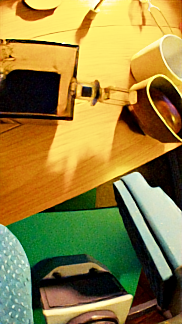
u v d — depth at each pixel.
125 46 0.314
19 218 0.287
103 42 0.299
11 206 0.280
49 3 0.243
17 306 0.055
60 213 0.450
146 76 0.296
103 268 0.464
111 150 0.328
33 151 0.284
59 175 0.302
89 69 0.297
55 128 0.291
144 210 0.051
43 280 0.406
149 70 0.278
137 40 0.321
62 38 0.273
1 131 0.263
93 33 0.290
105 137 0.321
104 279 0.420
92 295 0.356
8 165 0.273
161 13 0.315
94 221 0.484
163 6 0.335
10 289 0.058
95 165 0.321
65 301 0.329
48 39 0.266
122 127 0.330
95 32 0.291
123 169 0.340
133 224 0.052
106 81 0.310
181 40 0.251
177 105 0.275
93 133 0.313
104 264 0.515
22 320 0.051
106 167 0.328
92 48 0.294
